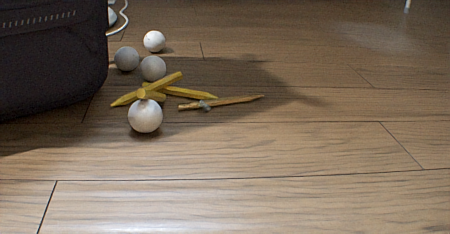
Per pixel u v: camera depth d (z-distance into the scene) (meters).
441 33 1.175
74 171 0.410
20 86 0.454
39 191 0.375
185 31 0.946
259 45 0.872
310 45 0.901
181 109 0.550
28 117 0.512
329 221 0.361
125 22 1.004
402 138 0.517
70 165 0.419
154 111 0.476
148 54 0.773
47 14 0.438
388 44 0.972
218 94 0.614
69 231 0.329
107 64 0.577
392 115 0.582
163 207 0.368
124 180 0.403
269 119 0.546
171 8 1.187
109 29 0.935
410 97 0.654
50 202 0.361
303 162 0.452
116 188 0.389
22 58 0.442
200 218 0.358
